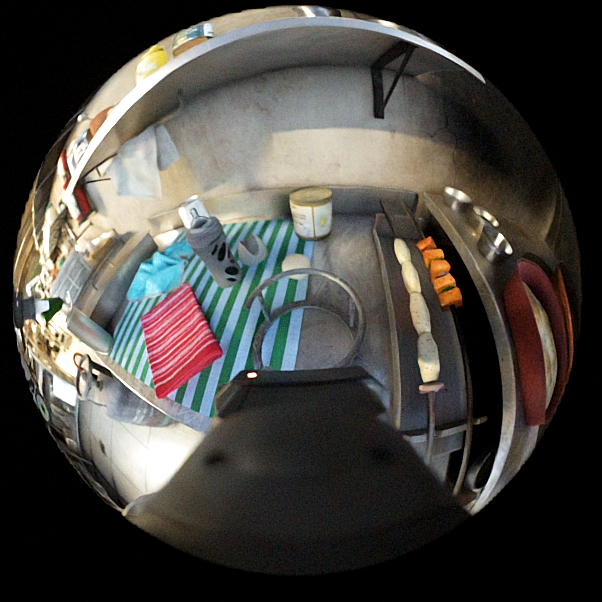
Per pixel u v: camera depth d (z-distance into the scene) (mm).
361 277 353
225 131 348
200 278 414
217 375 264
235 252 456
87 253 760
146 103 122
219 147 388
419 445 156
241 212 559
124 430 715
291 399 82
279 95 264
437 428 141
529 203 200
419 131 267
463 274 405
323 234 428
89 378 332
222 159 421
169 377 252
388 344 263
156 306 356
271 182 478
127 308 393
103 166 344
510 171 185
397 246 304
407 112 236
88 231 694
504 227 274
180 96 153
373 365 247
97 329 269
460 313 338
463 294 367
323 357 268
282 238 464
